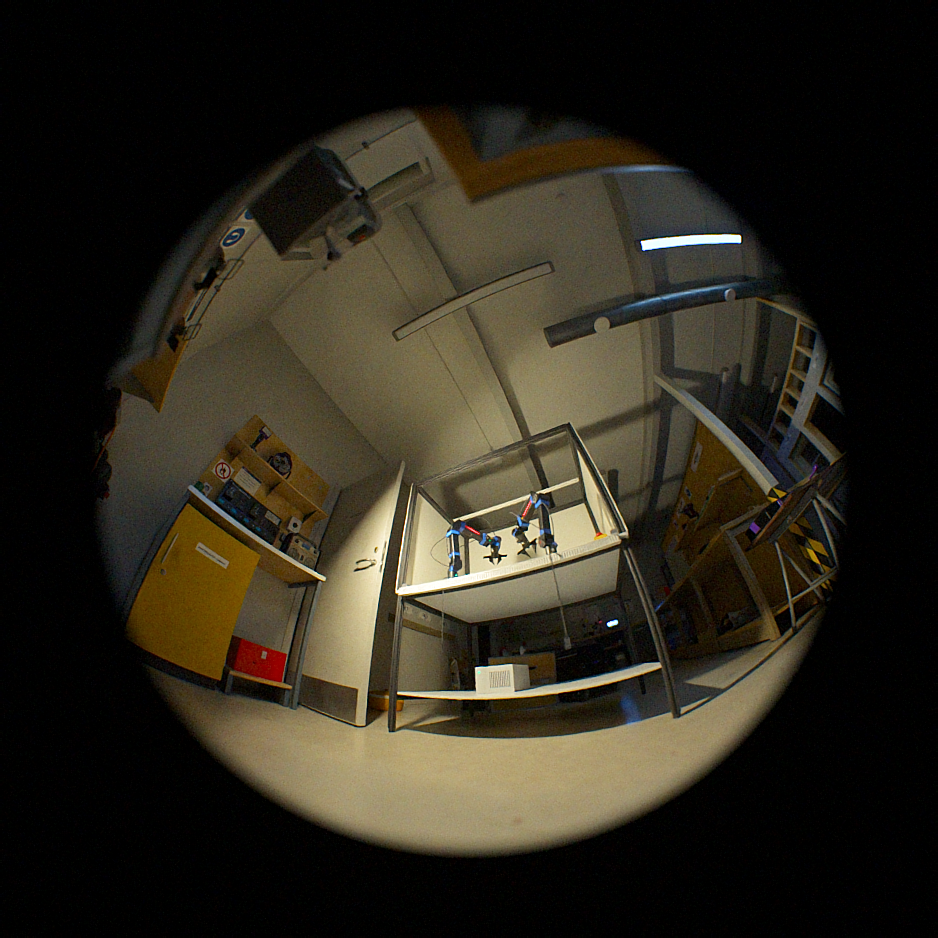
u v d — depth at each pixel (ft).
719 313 5.966
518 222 4.986
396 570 9.570
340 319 6.871
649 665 2.551
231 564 3.075
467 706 5.661
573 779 0.995
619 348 7.774
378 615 7.647
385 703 4.945
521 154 0.682
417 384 8.886
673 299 5.073
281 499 5.808
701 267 4.901
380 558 5.110
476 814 0.689
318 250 4.505
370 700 5.000
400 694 3.279
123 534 1.783
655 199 3.623
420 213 4.729
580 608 16.750
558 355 8.142
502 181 0.828
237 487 4.375
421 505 6.859
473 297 5.961
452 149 0.664
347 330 7.183
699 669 3.483
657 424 9.286
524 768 1.388
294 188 0.795
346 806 0.602
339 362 7.983
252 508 4.620
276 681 2.995
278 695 2.905
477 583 4.066
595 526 6.751
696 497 7.359
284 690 2.957
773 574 3.425
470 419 10.080
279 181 0.706
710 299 4.703
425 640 9.384
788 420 9.107
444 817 0.651
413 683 7.578
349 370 8.254
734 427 9.341
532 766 1.410
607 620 15.204
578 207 4.434
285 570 4.532
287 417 6.717
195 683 1.621
